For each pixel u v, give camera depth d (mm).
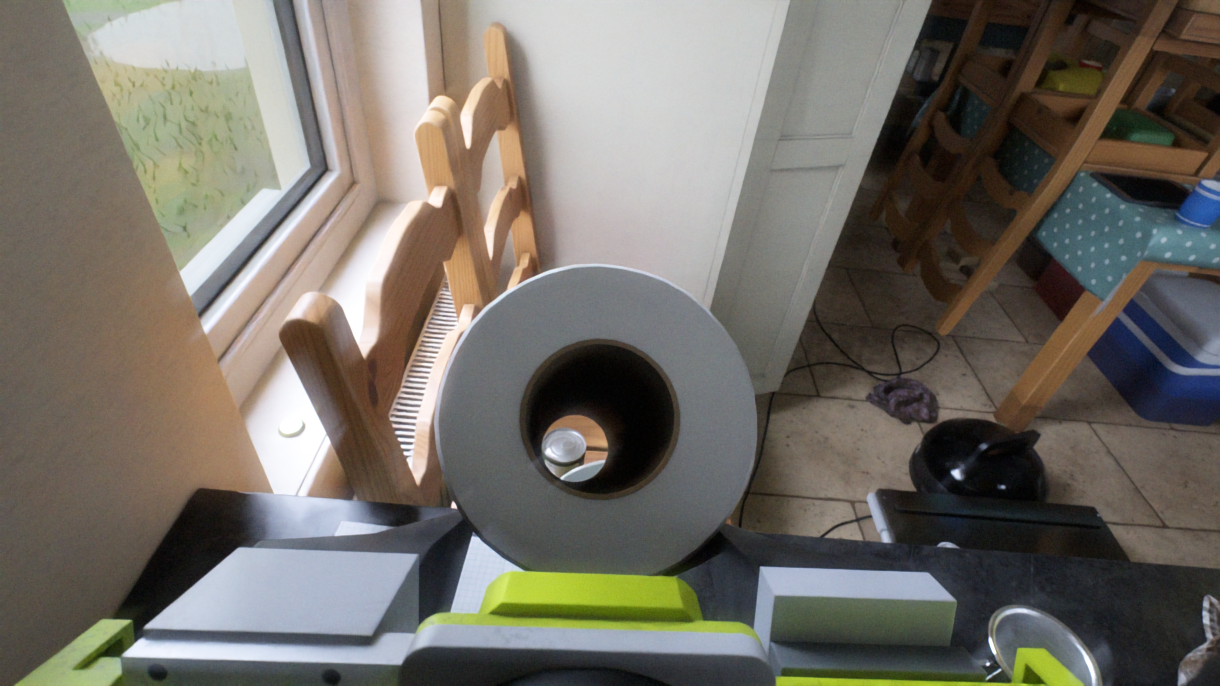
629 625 93
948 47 6037
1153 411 2085
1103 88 1569
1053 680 116
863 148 1341
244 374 773
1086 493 1831
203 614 106
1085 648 412
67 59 347
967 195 3390
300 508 499
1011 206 1881
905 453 1873
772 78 1159
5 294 324
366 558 127
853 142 1321
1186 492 1880
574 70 1124
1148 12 1452
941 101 2345
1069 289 2490
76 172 360
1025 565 535
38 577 361
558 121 1186
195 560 458
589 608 95
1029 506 1540
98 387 392
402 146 1119
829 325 2328
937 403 2062
